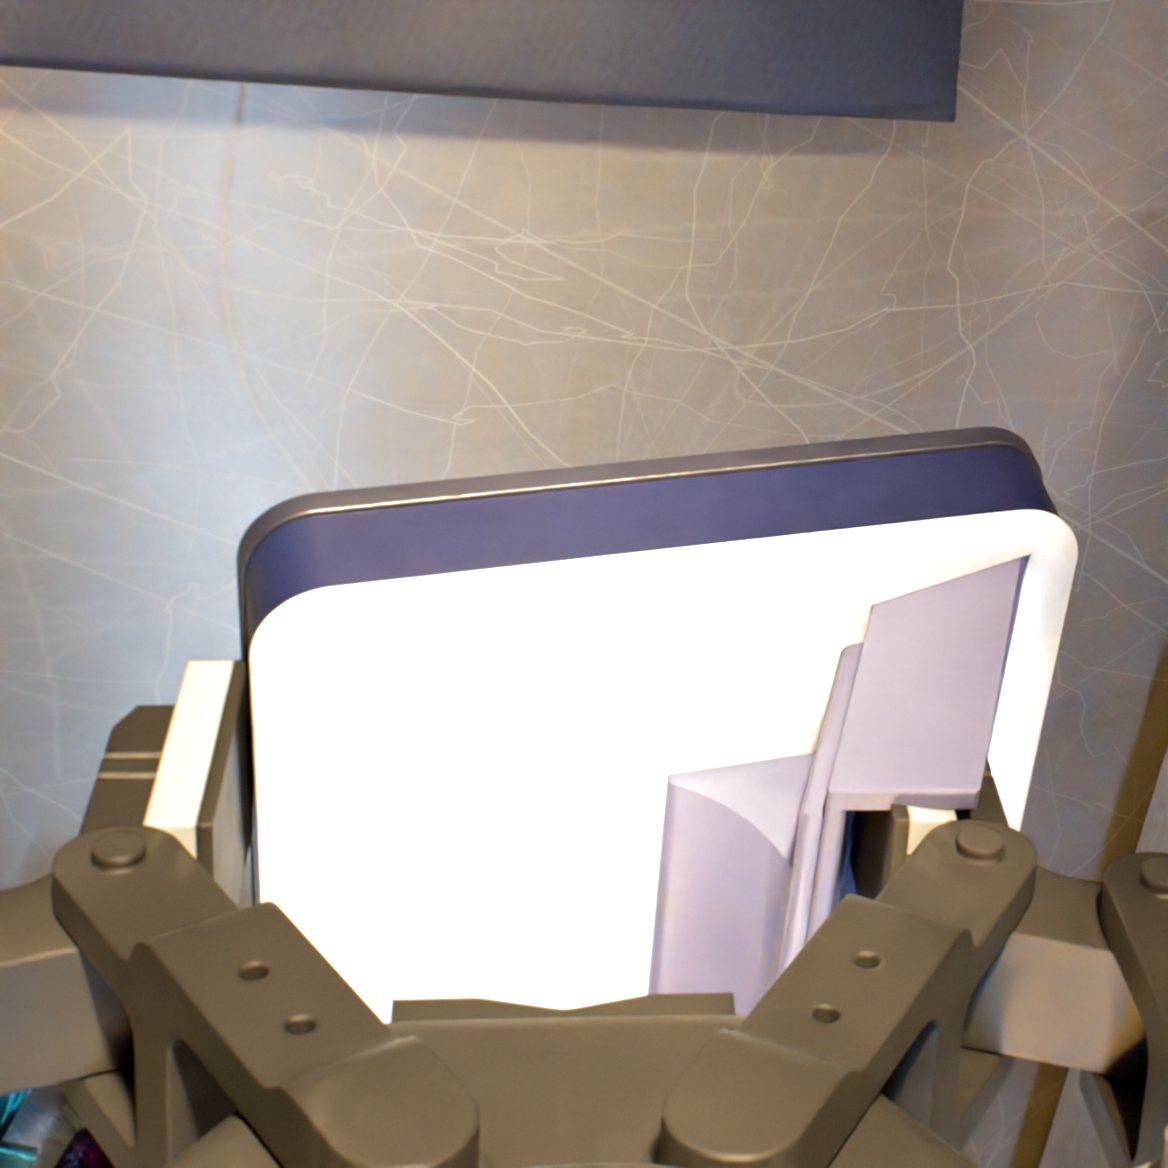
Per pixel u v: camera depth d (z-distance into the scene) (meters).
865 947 0.229
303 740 0.272
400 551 0.269
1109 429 0.496
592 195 0.438
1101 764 0.554
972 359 0.478
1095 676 0.537
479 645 0.272
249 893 0.520
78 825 0.499
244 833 0.279
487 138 0.426
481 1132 0.209
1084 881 0.262
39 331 0.430
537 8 0.401
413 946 0.297
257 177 0.421
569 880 0.299
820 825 0.270
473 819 0.288
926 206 0.454
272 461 0.457
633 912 0.307
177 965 0.216
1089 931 0.253
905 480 0.291
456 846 0.289
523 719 0.281
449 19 0.400
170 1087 0.221
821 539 0.280
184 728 0.264
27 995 0.233
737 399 0.471
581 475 0.282
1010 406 0.487
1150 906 0.249
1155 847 0.505
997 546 0.289
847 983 0.224
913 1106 0.236
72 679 0.477
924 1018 0.227
